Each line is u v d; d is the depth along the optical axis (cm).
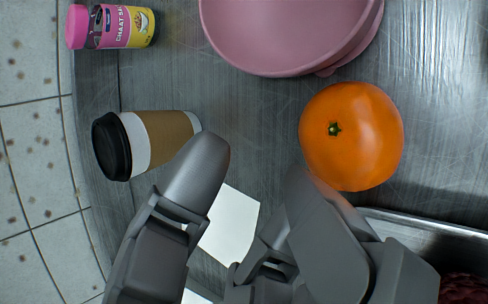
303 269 5.1
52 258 34.2
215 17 17.0
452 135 12.5
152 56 30.0
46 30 27.2
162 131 22.2
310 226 5.7
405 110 14.3
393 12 12.8
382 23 13.5
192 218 9.7
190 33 24.7
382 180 13.1
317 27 15.7
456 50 11.1
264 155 22.7
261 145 22.7
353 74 15.9
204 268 34.6
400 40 13.2
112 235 41.9
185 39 25.4
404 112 14.4
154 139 21.4
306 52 16.2
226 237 29.2
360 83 13.1
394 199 16.1
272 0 17.1
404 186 15.4
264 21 17.8
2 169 26.4
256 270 11.2
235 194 26.3
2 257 27.4
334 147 13.4
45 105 30.2
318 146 14.2
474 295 10.2
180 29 25.6
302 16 16.1
